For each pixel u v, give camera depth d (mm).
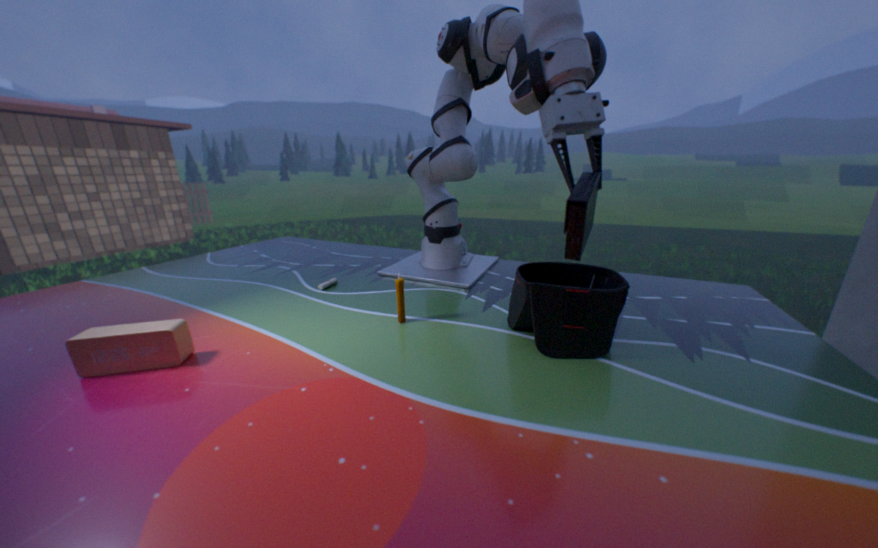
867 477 322
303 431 390
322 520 289
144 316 716
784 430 381
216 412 423
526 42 521
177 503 306
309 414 417
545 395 446
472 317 688
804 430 380
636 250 4422
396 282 642
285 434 385
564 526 281
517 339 595
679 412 411
